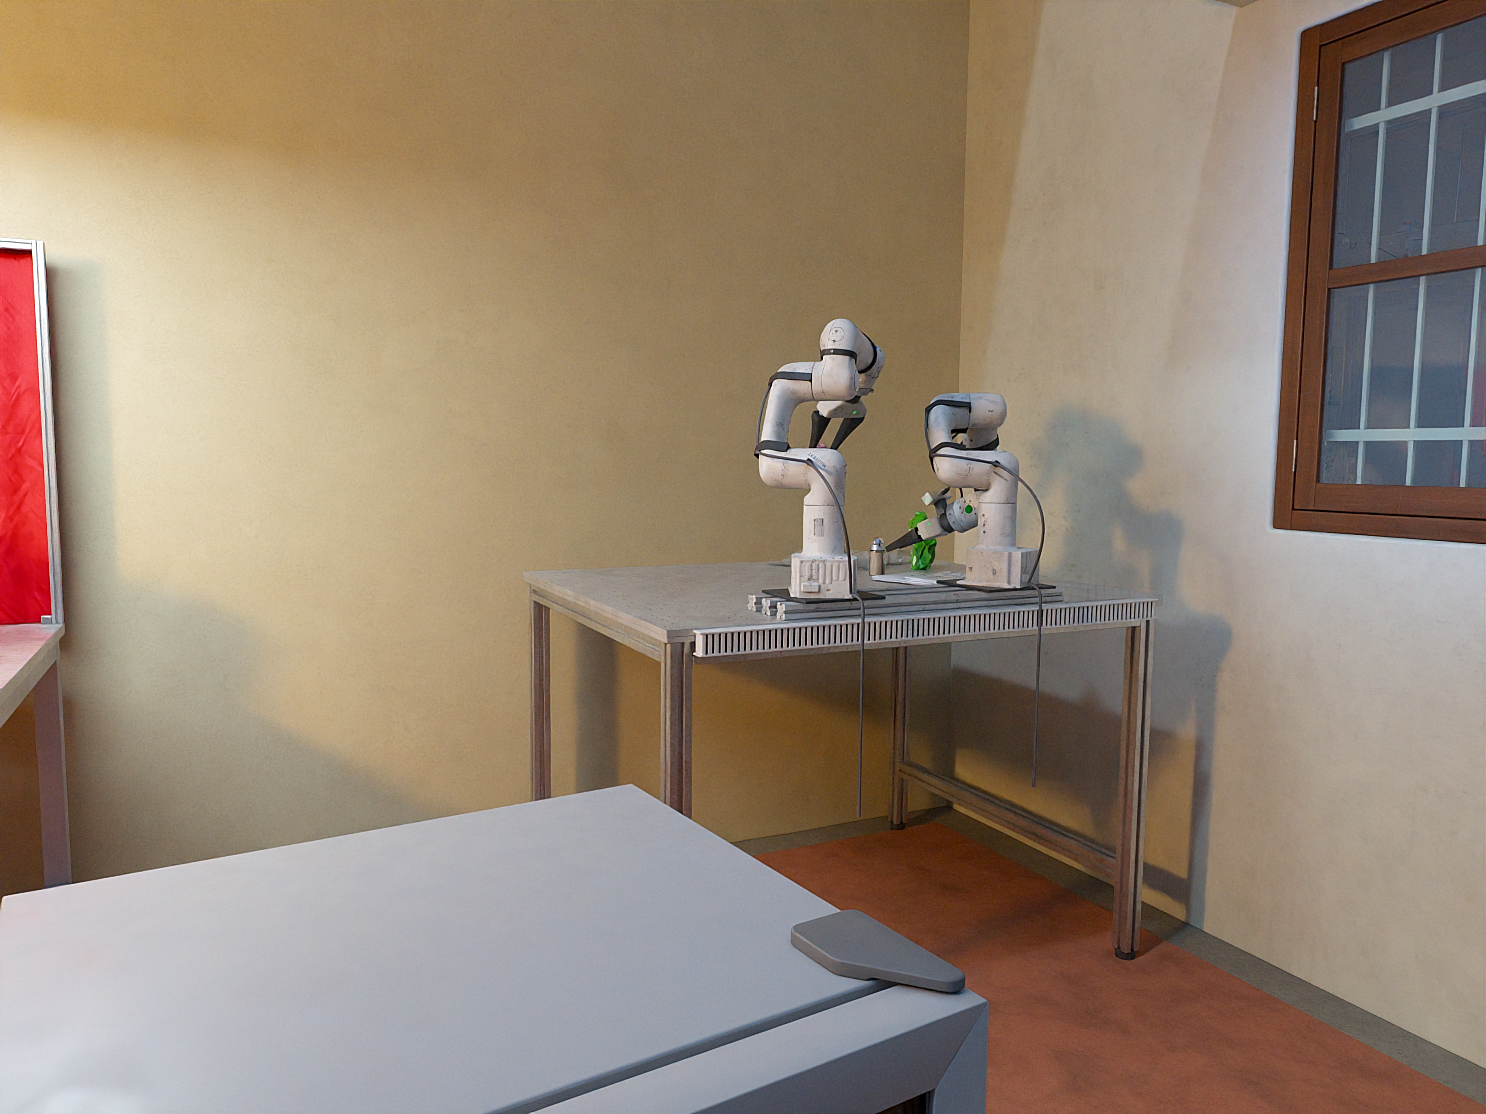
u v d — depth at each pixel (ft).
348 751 8.585
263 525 8.150
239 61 7.798
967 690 11.069
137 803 7.931
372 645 8.596
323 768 8.509
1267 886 7.917
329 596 8.413
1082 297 9.410
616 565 9.489
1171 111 8.470
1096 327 9.271
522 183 8.809
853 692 10.772
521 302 8.894
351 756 8.599
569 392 9.150
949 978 1.931
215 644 8.073
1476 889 6.580
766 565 9.480
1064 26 9.495
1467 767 6.603
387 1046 1.750
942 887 9.201
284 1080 1.653
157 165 7.623
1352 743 7.277
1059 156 9.608
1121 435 9.055
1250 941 8.066
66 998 1.893
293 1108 1.583
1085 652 9.521
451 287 8.627
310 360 8.197
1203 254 8.241
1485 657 6.486
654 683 9.760
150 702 7.910
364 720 8.620
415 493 8.642
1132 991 7.432
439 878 2.442
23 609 7.329
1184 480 8.476
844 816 10.859
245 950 2.081
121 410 7.657
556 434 9.131
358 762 8.628
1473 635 6.544
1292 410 7.641
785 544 10.257
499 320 8.824
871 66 10.214
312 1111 1.576
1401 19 6.861
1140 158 8.769
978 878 9.405
